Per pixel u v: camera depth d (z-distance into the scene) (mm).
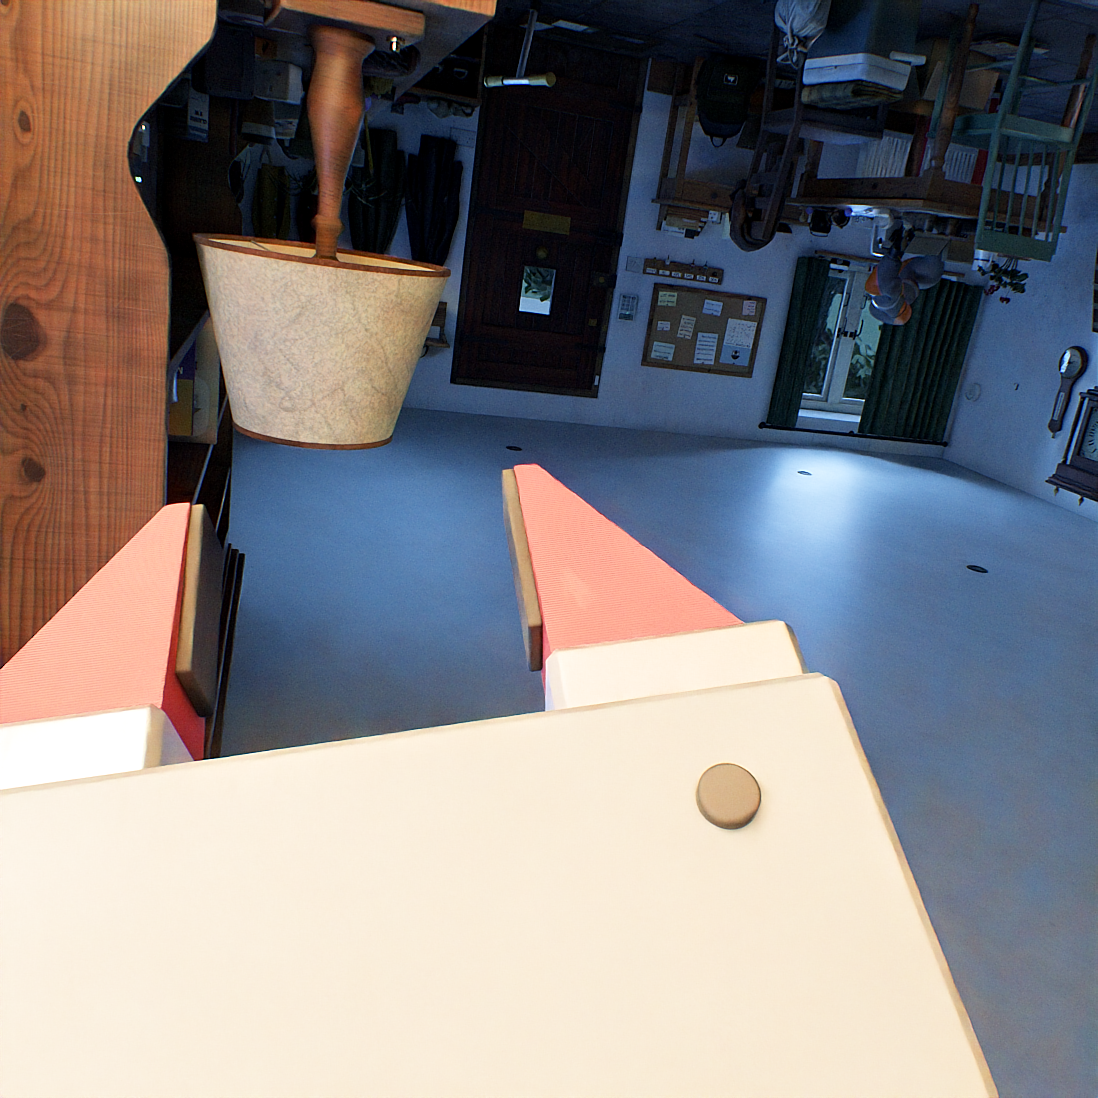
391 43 978
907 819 2295
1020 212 4074
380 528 3771
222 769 94
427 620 2993
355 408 1035
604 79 5863
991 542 5000
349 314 975
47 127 894
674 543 4157
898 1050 79
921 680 3116
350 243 5735
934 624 3653
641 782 94
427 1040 79
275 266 942
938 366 6939
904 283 5308
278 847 89
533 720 97
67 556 1018
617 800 92
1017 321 6621
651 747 96
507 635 2974
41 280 931
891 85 3777
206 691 132
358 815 91
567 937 84
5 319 934
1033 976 1827
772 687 100
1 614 1019
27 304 935
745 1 4243
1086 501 5974
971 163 6466
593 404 6438
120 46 889
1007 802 2443
